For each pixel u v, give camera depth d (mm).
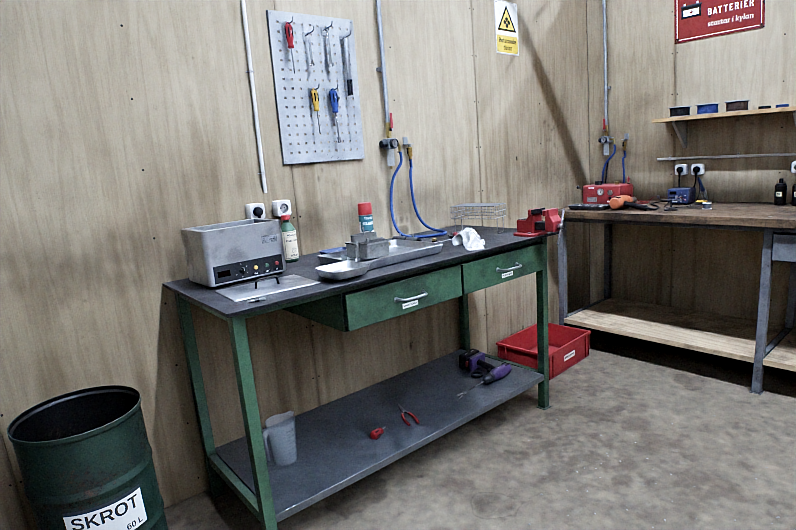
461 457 2208
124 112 1756
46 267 1657
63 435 1683
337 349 2450
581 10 3424
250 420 1538
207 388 2061
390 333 2650
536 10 3118
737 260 3043
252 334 2162
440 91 2685
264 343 2202
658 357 3057
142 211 1832
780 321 2917
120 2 1703
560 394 2705
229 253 1735
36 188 1614
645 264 3504
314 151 2253
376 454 1943
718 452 2061
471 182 2911
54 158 1637
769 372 2718
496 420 2496
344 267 1820
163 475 1980
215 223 2009
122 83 1740
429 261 1908
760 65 2750
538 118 3241
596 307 3508
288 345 2278
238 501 2014
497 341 3221
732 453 2043
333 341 2430
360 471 1840
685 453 2080
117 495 1484
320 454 1971
